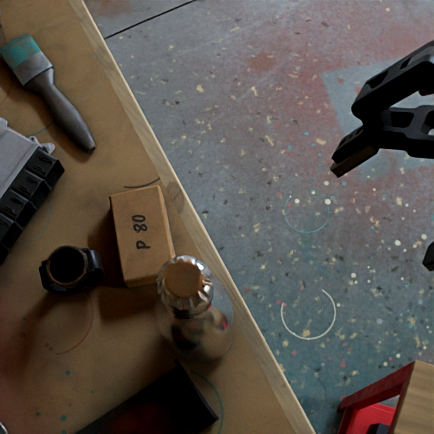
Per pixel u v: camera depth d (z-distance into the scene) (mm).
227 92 1810
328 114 1766
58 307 715
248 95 1802
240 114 1780
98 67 836
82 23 868
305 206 1666
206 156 1737
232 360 683
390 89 305
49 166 738
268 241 1636
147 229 715
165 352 690
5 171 739
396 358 1502
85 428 658
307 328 1546
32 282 728
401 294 1562
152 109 1803
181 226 744
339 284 1582
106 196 764
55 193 770
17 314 715
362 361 1505
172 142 1759
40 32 867
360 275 1588
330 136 1739
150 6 1949
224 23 1906
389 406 1458
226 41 1879
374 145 335
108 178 773
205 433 654
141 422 657
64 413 669
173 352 690
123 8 1953
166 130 1774
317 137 1740
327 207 1662
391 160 1702
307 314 1559
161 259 701
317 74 1818
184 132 1768
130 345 695
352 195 1670
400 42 1850
